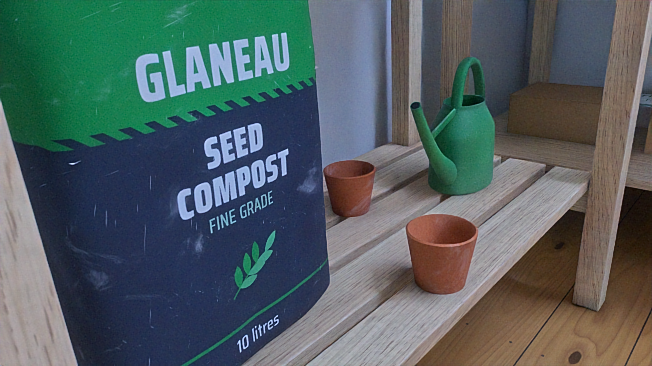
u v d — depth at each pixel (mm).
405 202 719
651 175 865
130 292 325
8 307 139
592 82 1359
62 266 315
